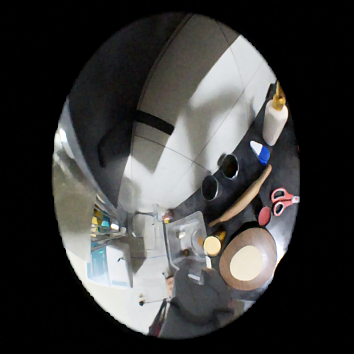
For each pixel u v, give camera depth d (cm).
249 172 12.3
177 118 11.7
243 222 11.0
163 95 7.8
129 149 12.4
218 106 9.3
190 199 41.2
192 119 12.2
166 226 63.1
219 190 19.8
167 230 61.3
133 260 29.0
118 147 6.1
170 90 7.3
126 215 50.0
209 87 6.5
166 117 11.2
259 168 7.8
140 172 20.1
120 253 17.9
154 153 16.7
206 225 26.8
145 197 33.5
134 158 15.9
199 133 14.8
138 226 55.0
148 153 16.2
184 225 63.8
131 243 39.2
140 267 28.3
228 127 13.1
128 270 13.5
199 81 5.9
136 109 8.1
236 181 17.9
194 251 41.9
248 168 12.8
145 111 9.1
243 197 12.1
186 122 12.6
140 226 56.4
